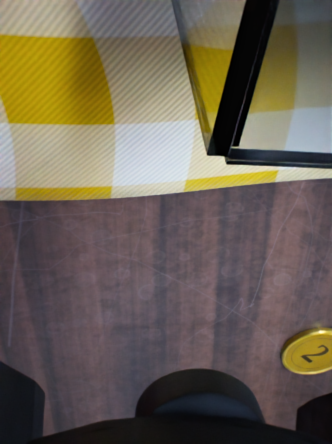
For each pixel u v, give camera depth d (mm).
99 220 282
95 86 246
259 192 282
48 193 270
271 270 308
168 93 250
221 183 275
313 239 300
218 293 313
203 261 301
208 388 66
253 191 281
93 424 64
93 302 308
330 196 287
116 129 256
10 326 312
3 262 290
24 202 273
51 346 322
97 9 229
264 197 284
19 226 280
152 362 335
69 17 230
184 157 266
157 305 313
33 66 239
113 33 235
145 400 71
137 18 232
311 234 298
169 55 242
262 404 363
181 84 249
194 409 65
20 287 299
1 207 274
